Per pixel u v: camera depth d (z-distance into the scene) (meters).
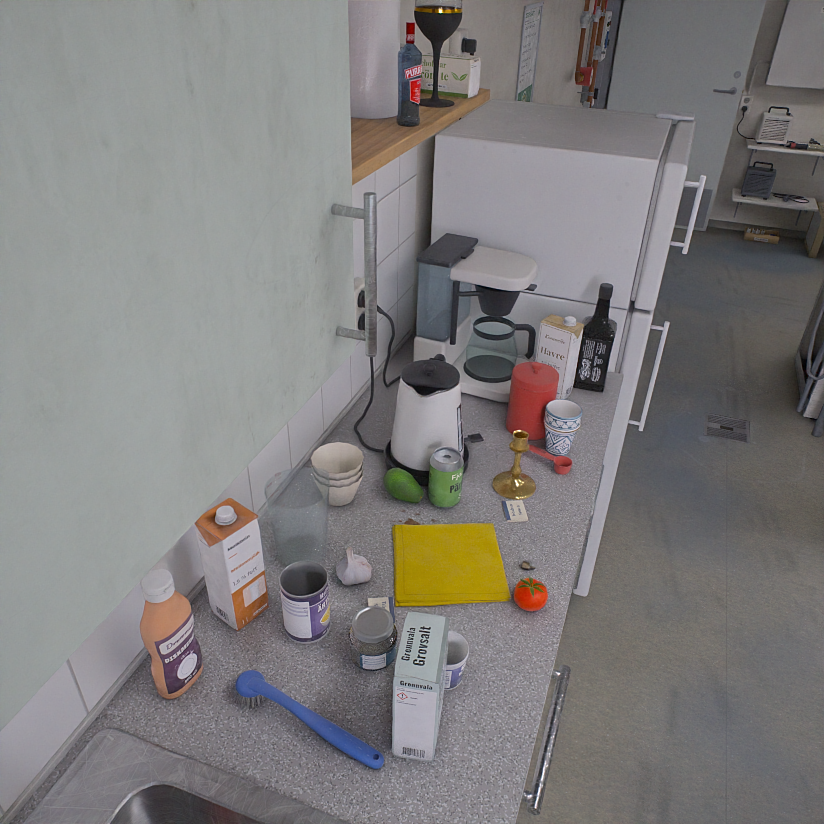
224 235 0.515
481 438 1.547
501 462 1.545
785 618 2.376
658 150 1.683
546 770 1.187
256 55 0.505
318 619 1.114
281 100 0.548
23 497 0.389
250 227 0.545
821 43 4.765
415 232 1.925
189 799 0.943
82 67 0.365
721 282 4.759
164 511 0.518
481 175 1.761
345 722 1.023
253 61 0.503
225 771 0.958
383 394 1.761
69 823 0.894
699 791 1.880
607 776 1.906
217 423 0.560
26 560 0.401
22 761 0.905
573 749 1.967
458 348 1.821
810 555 2.628
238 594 1.114
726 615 2.379
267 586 1.232
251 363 0.590
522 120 1.922
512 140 1.724
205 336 0.520
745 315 4.340
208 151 0.477
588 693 2.116
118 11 0.379
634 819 1.814
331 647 1.130
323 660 1.109
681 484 2.954
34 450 0.389
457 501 1.405
